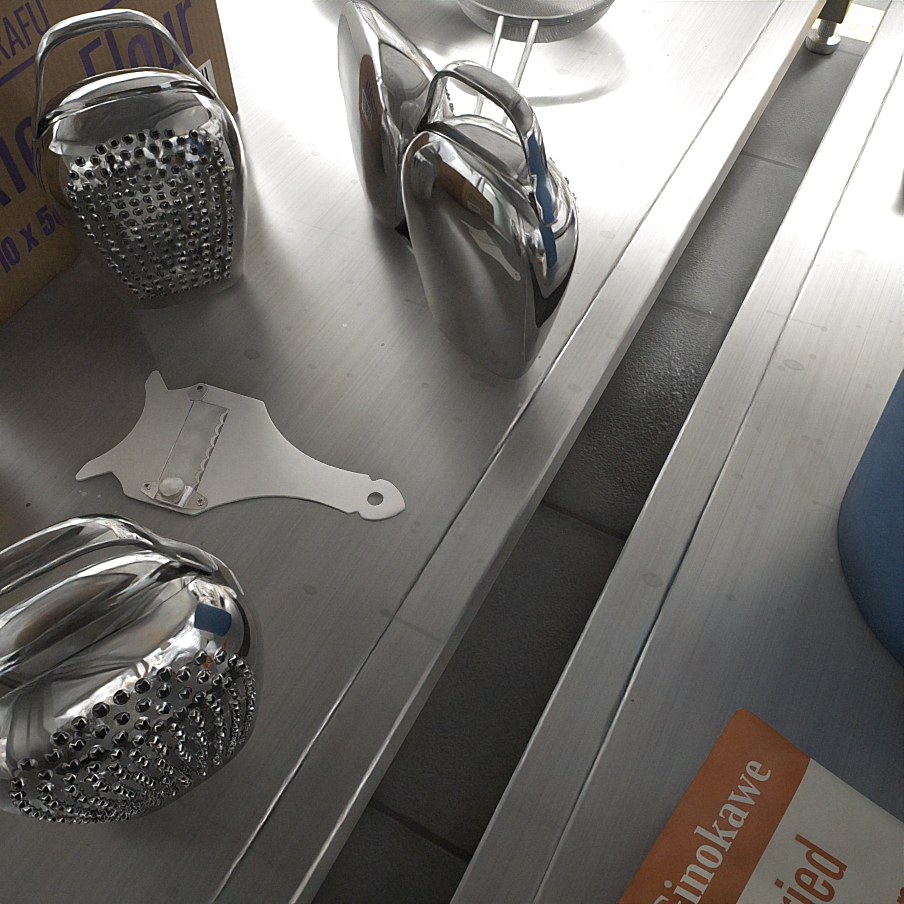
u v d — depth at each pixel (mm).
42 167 532
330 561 519
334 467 556
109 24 497
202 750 387
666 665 480
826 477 554
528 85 813
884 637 480
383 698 470
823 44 1238
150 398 590
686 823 413
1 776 316
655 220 701
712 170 739
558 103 796
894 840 398
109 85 524
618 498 808
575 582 757
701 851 402
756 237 1020
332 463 561
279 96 803
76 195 537
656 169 739
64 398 593
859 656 483
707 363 905
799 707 467
